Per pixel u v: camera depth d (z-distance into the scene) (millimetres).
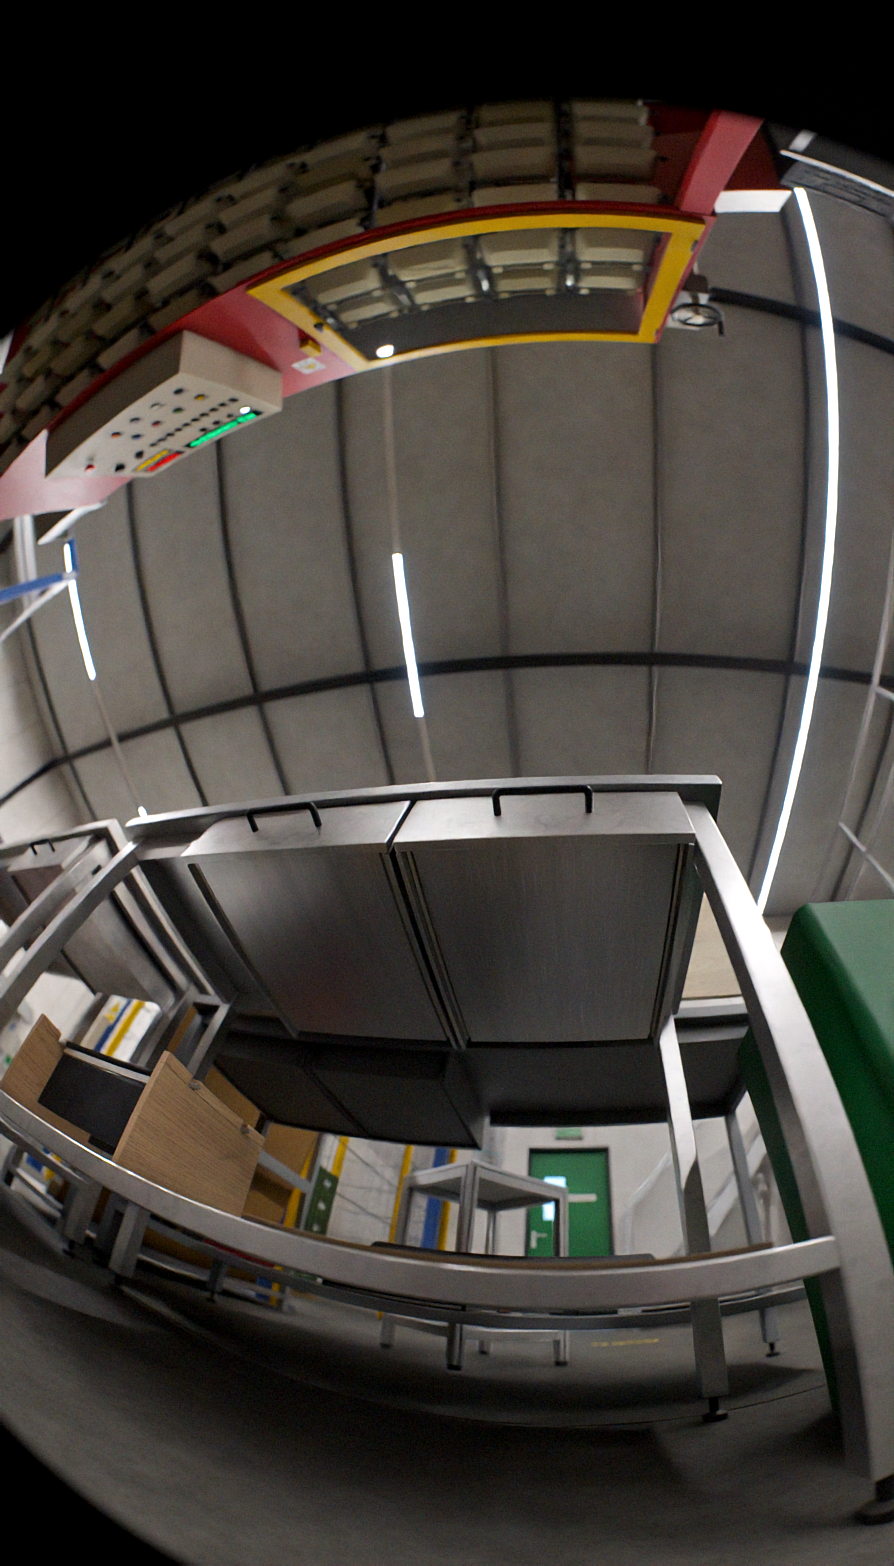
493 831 594
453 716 5576
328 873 628
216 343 328
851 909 520
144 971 864
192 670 4779
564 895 658
